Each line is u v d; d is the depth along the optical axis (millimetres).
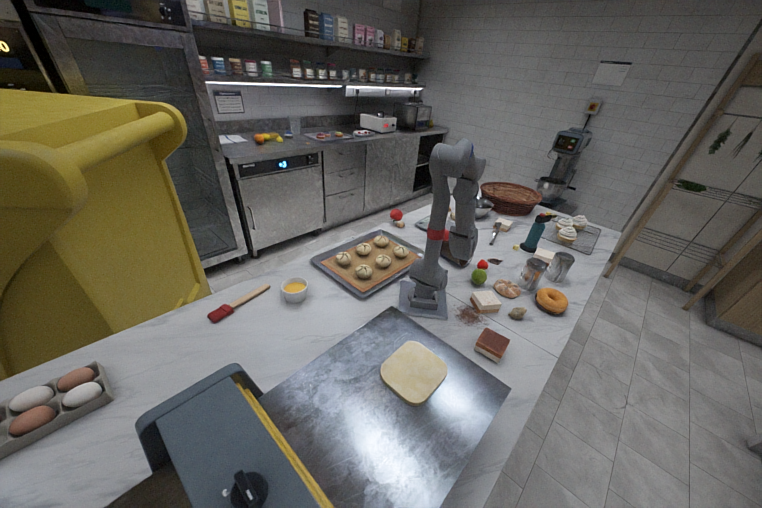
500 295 1012
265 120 2659
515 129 3188
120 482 496
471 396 555
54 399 571
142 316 1157
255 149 2168
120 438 550
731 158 2238
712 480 1392
